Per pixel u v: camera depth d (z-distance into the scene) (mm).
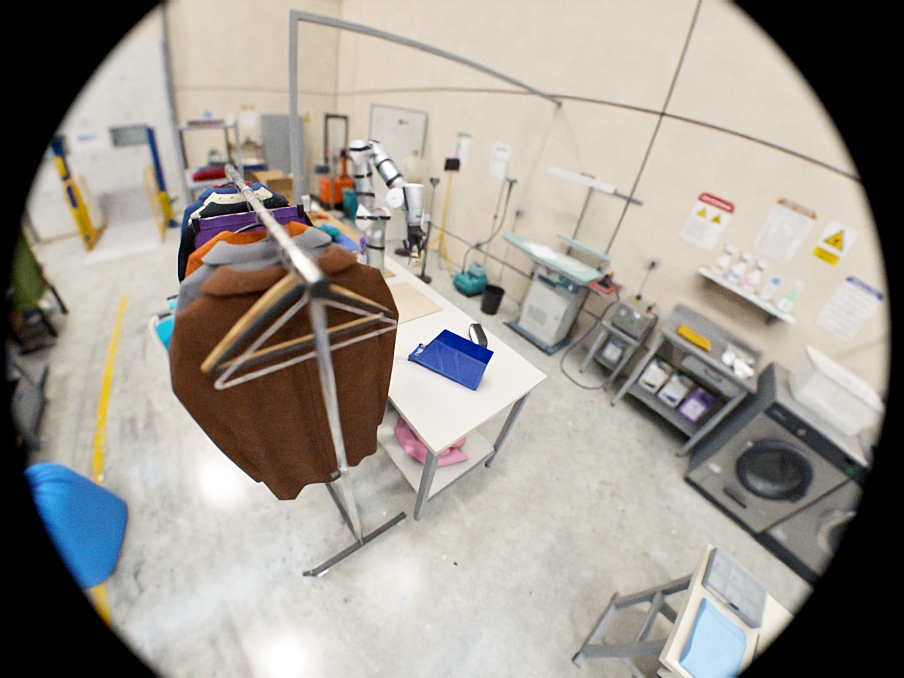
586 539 1582
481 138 3369
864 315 1260
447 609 1224
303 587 1189
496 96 2994
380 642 1067
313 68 5052
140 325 2351
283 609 1090
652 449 2203
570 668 1036
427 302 1738
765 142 1462
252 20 3830
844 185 1168
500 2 2455
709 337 2078
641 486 1914
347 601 1182
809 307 1547
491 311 3417
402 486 1722
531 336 3121
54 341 1923
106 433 1487
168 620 898
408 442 1654
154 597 947
